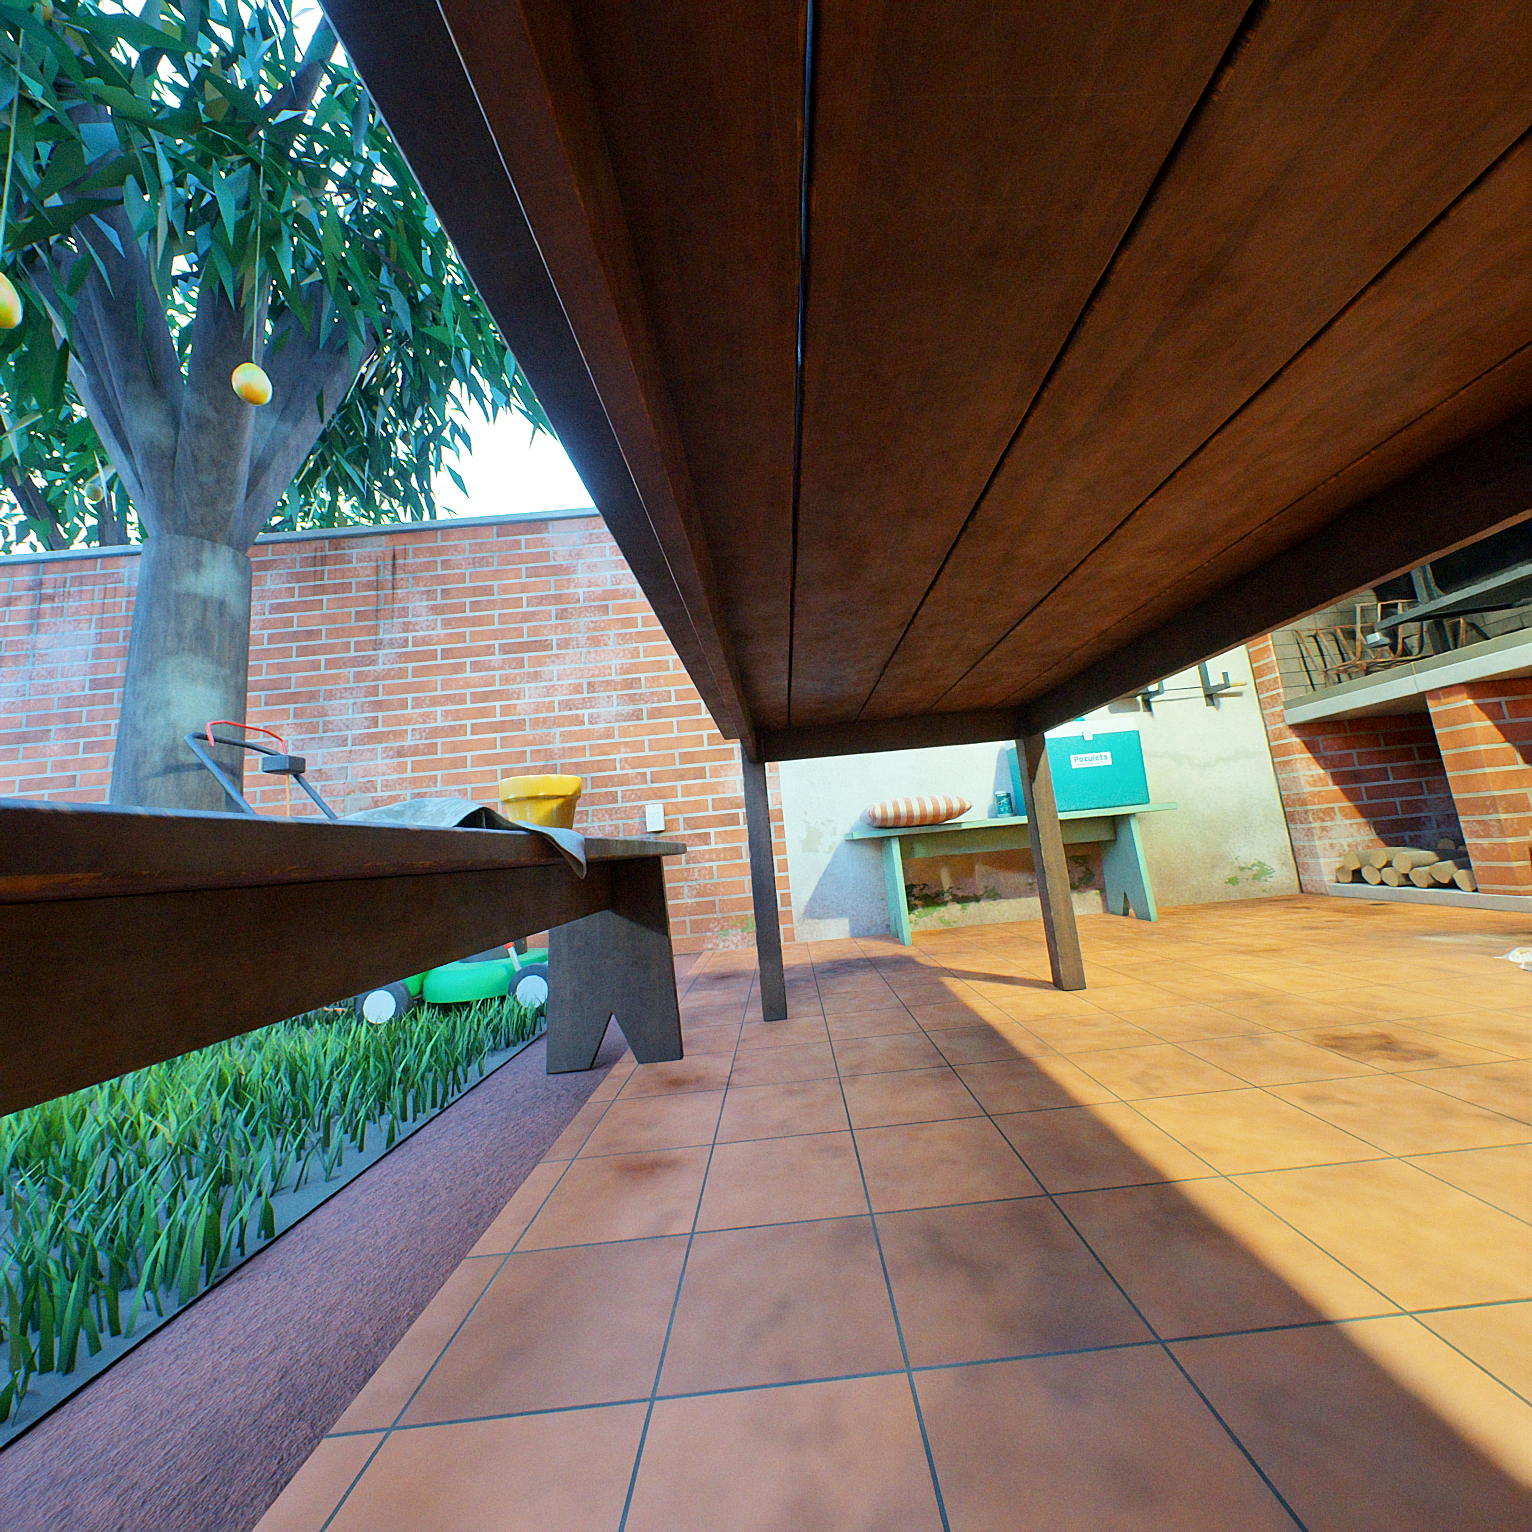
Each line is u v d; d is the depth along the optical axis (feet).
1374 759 8.490
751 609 2.554
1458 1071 2.824
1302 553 2.394
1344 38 0.817
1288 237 1.098
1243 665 9.181
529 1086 3.822
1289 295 1.224
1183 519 2.123
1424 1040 3.207
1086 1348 1.532
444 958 2.111
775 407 1.400
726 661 2.372
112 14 4.353
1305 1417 1.309
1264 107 0.889
